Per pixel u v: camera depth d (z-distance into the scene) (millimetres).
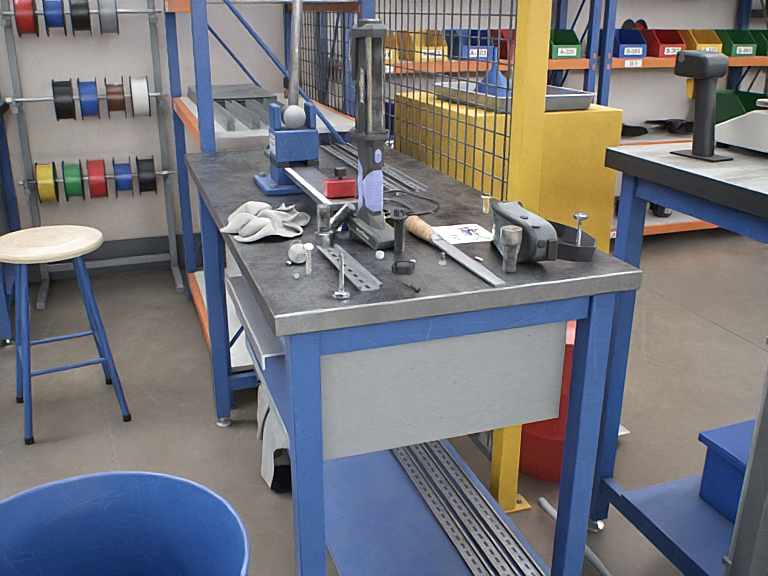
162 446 2149
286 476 2013
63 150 3313
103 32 2996
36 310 3119
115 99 3062
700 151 1416
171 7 2566
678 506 1616
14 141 3237
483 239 1267
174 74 2927
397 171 1762
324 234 1225
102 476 1068
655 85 4169
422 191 1600
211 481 1990
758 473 1145
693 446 2143
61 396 2425
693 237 4109
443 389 1159
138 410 2342
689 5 4075
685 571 1489
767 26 4028
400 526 1559
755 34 3824
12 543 1027
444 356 1140
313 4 2599
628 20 3837
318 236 1228
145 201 3498
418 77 3723
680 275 3522
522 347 1181
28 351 2110
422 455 1807
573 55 3433
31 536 1046
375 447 1153
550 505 1831
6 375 2563
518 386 1203
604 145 2117
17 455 2100
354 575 1423
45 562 1071
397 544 1507
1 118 3116
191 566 1105
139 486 1078
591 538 1772
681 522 1565
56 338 2358
